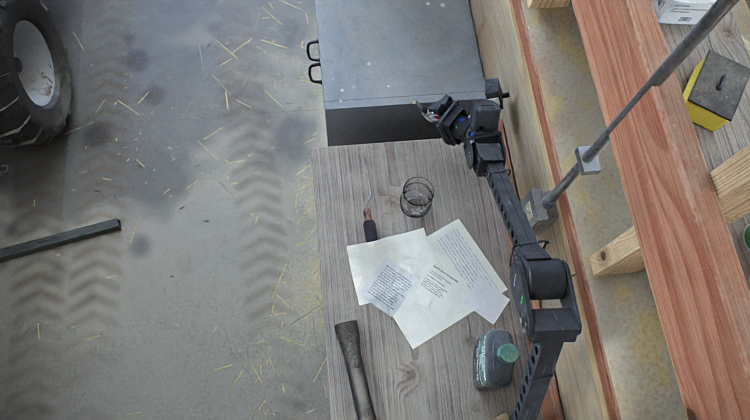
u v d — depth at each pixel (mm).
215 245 2327
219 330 2209
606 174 1128
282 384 2151
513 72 1363
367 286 1385
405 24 1644
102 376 2126
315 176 1481
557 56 1222
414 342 1343
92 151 2443
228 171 2446
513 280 948
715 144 1001
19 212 2331
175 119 2519
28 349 2145
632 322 1025
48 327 2177
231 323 2221
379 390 1302
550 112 1171
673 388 988
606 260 998
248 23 2721
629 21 792
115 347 2165
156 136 2485
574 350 1142
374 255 1400
